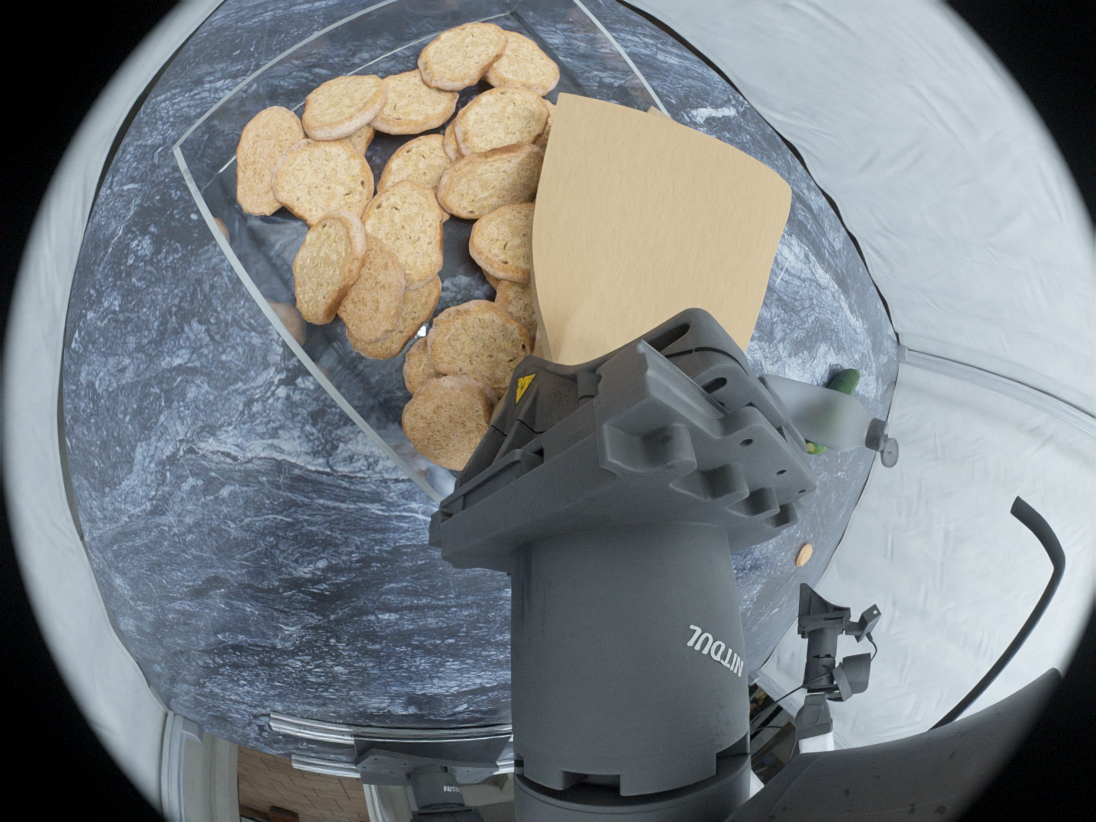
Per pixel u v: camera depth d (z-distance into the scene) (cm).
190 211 10.5
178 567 14.7
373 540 22.1
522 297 18.8
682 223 15.5
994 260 17.4
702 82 22.1
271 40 7.5
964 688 20.5
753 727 102.8
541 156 15.5
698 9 15.0
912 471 56.0
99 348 8.2
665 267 16.4
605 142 13.6
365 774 24.9
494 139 15.0
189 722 13.5
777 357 35.1
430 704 28.5
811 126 23.5
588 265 16.0
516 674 6.2
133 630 10.7
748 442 5.4
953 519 43.1
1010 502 28.1
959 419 45.5
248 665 18.7
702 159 14.0
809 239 33.5
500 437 14.4
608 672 5.1
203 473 15.3
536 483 6.5
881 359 53.7
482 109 14.1
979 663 20.6
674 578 6.0
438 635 26.5
